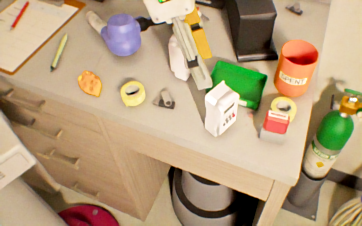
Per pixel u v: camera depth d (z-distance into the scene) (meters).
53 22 0.869
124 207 1.292
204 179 1.167
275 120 0.565
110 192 1.213
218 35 0.820
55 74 0.750
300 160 0.591
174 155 0.755
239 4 0.703
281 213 1.448
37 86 0.727
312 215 1.428
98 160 0.999
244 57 0.746
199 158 0.715
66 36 0.823
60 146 1.049
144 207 1.281
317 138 1.110
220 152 0.609
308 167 1.230
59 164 1.213
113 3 0.923
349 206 1.285
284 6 0.890
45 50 0.804
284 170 0.579
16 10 0.909
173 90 0.708
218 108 0.556
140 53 0.787
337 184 1.526
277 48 0.783
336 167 1.451
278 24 0.841
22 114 0.970
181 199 1.312
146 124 0.652
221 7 0.881
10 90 0.868
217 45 0.797
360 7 0.883
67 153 1.074
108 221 1.401
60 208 1.493
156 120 0.658
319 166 1.180
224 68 0.736
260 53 0.746
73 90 0.716
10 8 0.916
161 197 1.512
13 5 0.925
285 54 0.686
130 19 0.719
